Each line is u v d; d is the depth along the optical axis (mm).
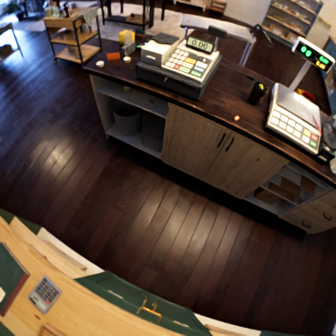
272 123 968
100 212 1627
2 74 2374
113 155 1883
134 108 1834
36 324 483
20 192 1590
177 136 1385
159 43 963
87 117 2060
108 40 2867
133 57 1202
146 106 1324
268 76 2847
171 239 1595
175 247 1568
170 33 3123
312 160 978
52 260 952
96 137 1955
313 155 962
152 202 1721
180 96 1061
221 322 1211
